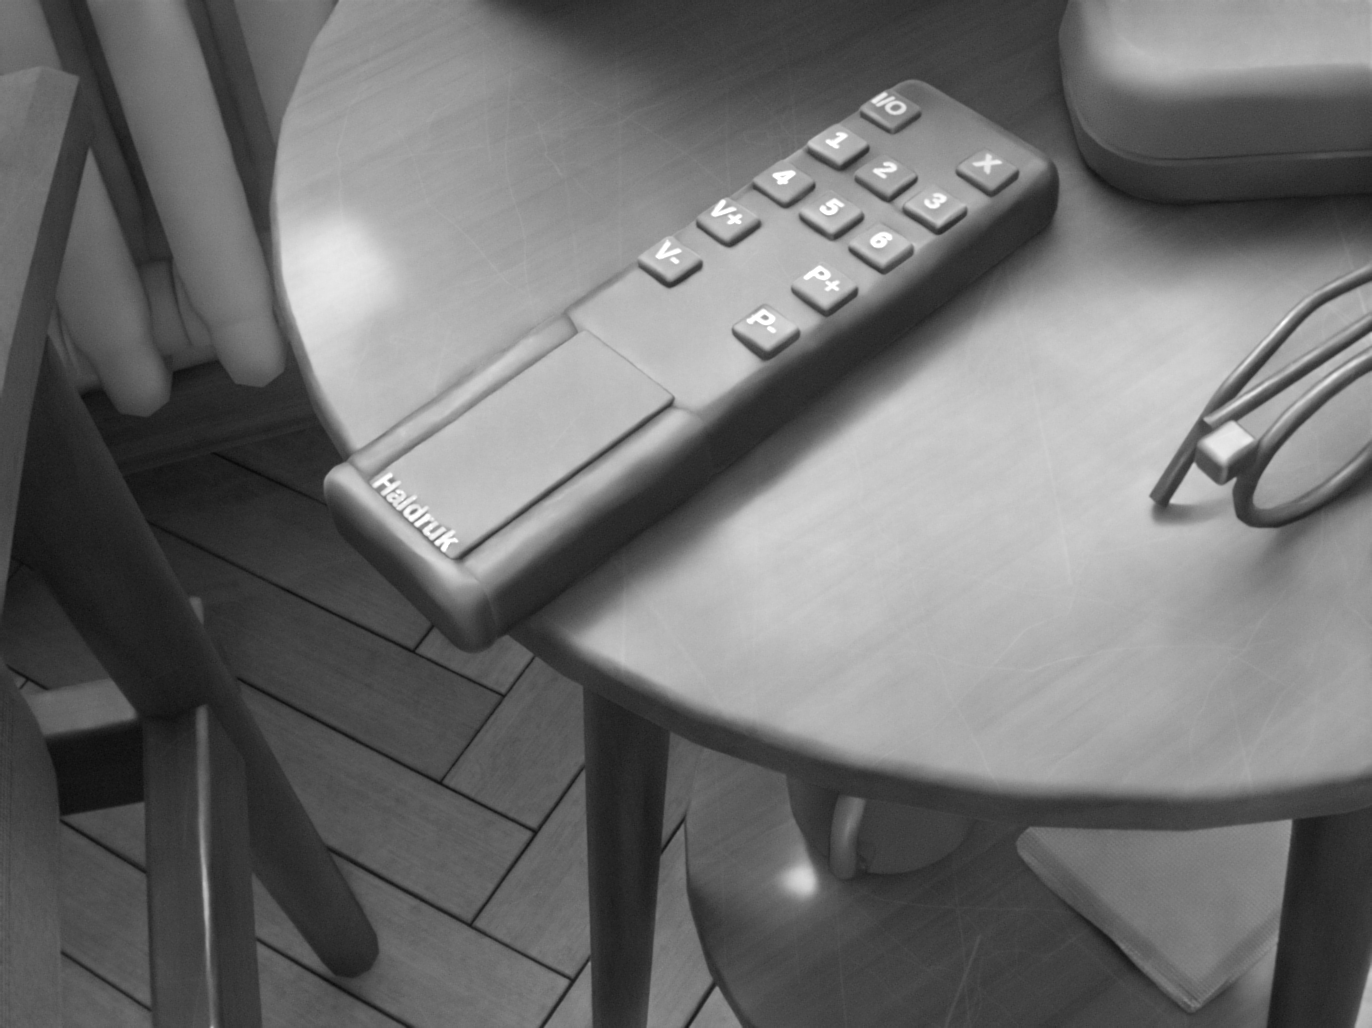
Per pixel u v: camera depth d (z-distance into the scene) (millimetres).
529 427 397
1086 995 699
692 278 419
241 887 682
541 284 450
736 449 405
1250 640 373
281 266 463
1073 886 722
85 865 1010
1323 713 361
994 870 735
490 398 403
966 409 416
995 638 379
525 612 386
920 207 423
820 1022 703
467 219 467
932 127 443
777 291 414
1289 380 367
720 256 422
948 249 421
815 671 378
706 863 749
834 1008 706
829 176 435
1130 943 705
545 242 459
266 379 986
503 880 987
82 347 941
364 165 483
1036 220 437
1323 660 368
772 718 372
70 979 968
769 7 507
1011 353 424
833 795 699
